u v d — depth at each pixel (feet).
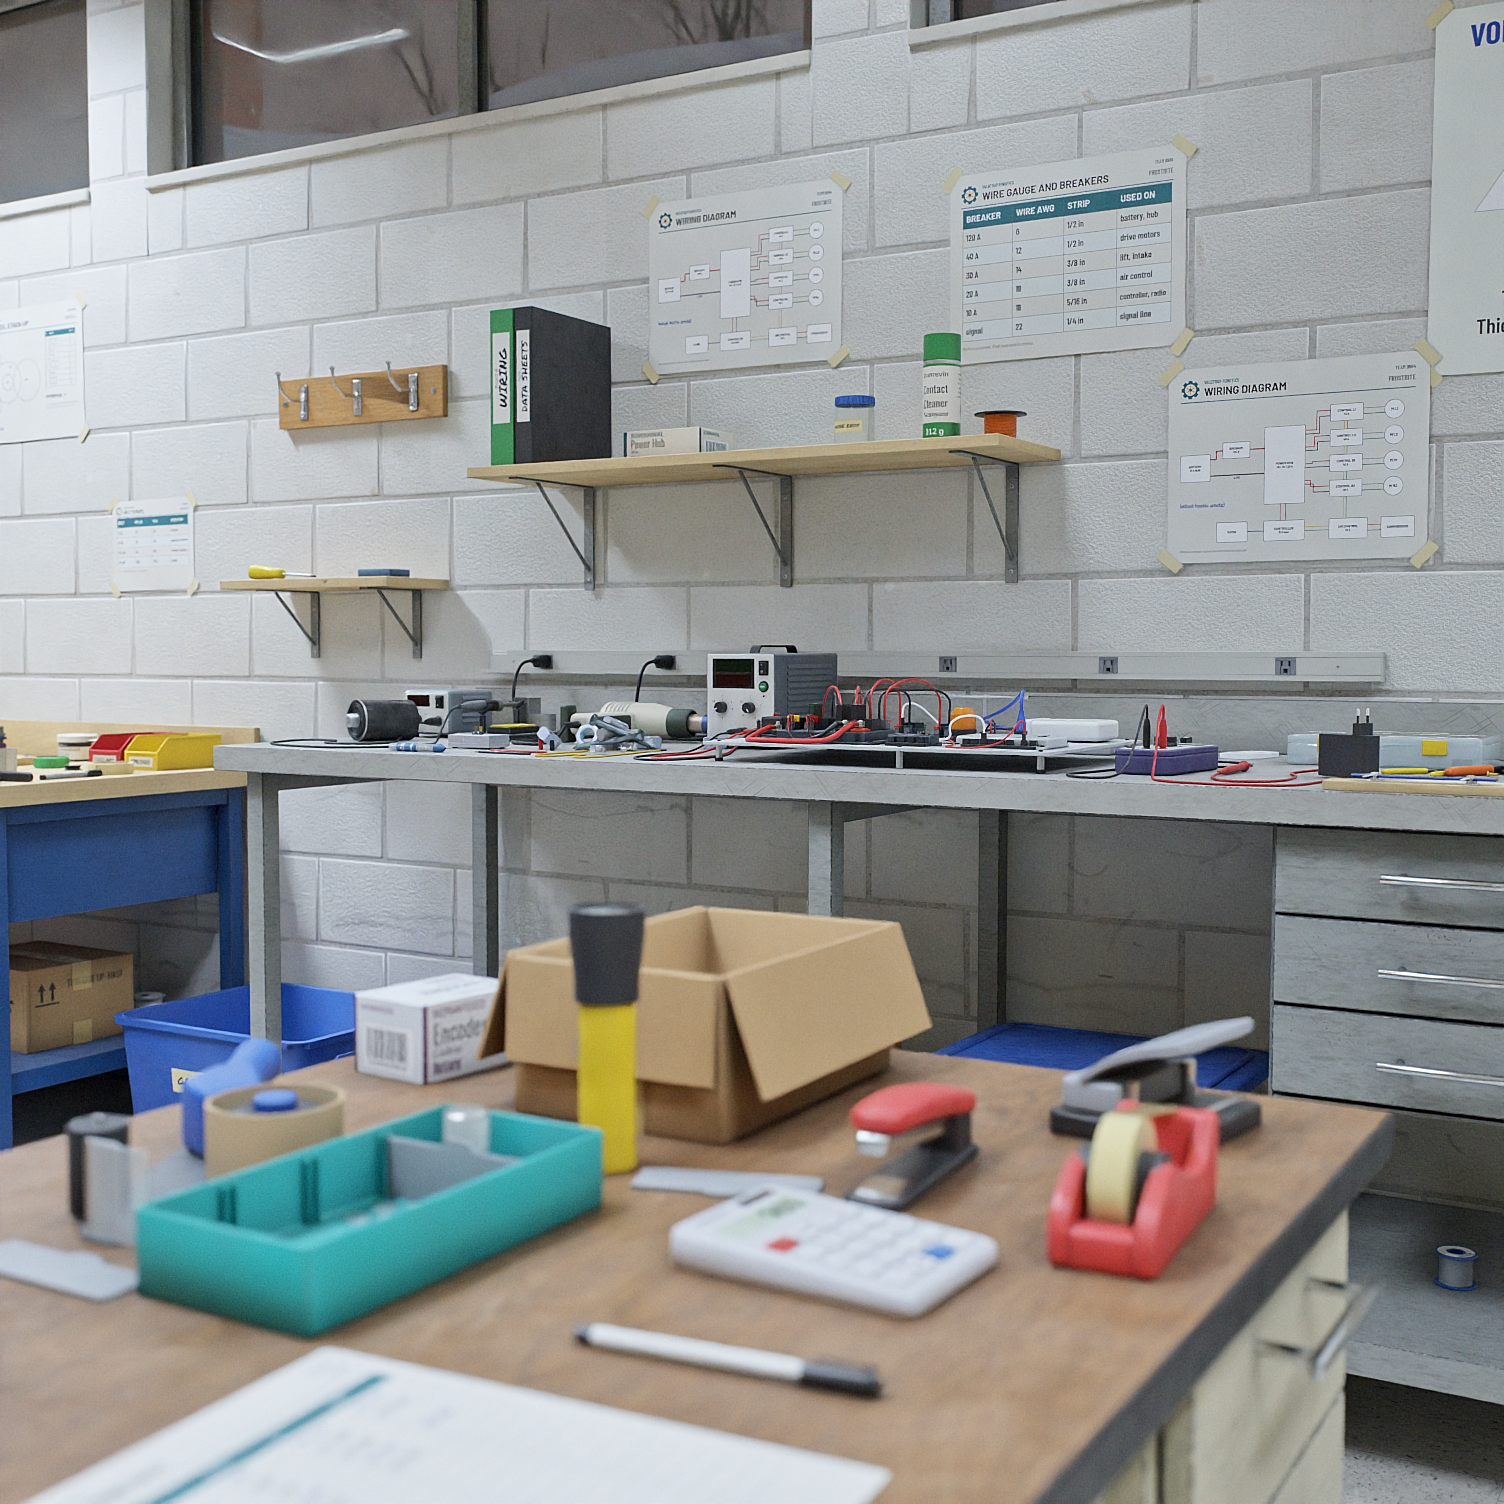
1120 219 10.069
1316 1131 3.965
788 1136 3.920
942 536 10.723
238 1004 13.230
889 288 10.826
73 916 14.878
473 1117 3.429
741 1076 3.902
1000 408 10.497
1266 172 9.660
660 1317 2.860
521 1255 3.151
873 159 10.848
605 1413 2.495
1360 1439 8.030
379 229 12.857
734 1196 3.482
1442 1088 7.200
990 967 10.420
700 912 4.791
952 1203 3.448
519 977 4.056
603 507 11.973
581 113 11.912
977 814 10.689
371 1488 2.271
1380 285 9.388
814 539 11.164
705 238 11.452
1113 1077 3.939
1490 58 9.059
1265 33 9.628
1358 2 9.380
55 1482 2.293
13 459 14.994
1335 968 7.393
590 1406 2.524
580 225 11.958
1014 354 10.429
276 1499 2.242
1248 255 9.728
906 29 10.699
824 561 11.136
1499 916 7.061
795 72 11.085
